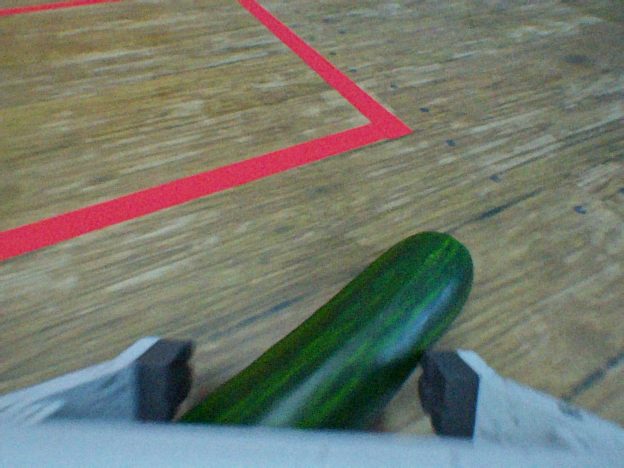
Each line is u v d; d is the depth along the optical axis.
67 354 0.117
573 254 0.148
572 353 0.119
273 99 0.233
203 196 0.169
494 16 0.350
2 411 0.055
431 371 0.085
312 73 0.260
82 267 0.141
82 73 0.257
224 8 0.358
